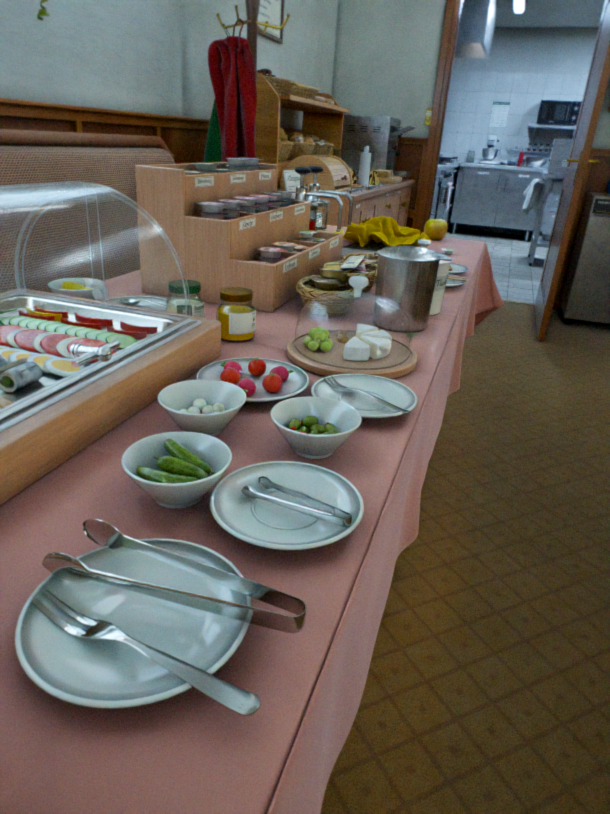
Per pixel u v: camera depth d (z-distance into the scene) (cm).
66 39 187.0
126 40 214.0
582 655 139.6
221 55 233.3
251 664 40.1
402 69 423.7
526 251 701.8
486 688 129.4
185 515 55.0
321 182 283.8
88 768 33.0
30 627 39.9
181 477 54.0
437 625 145.4
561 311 440.9
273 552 50.9
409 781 109.5
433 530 181.2
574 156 370.2
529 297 481.0
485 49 600.7
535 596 157.1
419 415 78.8
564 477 215.9
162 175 116.2
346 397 80.4
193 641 40.6
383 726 119.4
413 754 114.4
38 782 32.1
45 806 31.0
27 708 36.1
